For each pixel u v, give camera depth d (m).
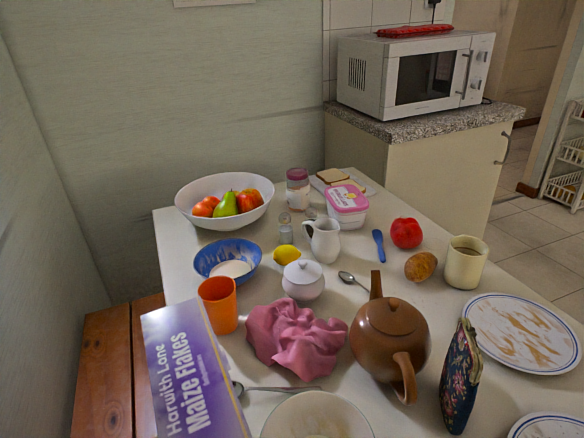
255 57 1.456
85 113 1.325
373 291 0.692
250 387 0.605
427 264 0.809
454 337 0.534
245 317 0.762
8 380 0.702
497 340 0.674
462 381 0.488
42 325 0.913
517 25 3.305
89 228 1.524
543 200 2.577
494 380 0.613
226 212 1.012
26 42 1.171
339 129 1.587
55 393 0.892
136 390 0.961
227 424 0.286
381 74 1.257
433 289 0.806
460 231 1.662
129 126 1.400
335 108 1.556
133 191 1.522
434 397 0.592
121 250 1.623
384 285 0.825
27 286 0.884
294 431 0.533
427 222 1.040
